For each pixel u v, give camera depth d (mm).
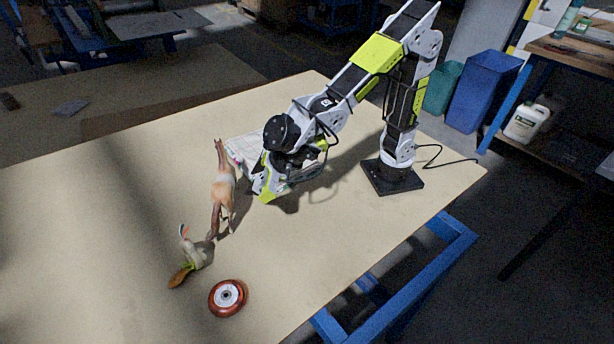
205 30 4151
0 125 1326
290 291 629
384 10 4077
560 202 2057
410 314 1130
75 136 1291
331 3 3488
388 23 561
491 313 1491
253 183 624
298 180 571
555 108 2159
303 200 812
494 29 2584
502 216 1947
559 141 2154
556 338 1419
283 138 515
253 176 856
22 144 1240
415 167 928
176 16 1704
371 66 540
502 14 2495
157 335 559
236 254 687
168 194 808
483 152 2381
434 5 528
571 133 2306
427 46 569
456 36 2853
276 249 700
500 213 1965
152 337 556
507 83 2385
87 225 727
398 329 1249
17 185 810
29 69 3134
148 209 769
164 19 1660
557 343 1403
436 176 902
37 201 773
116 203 779
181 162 902
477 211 1969
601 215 1987
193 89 1620
